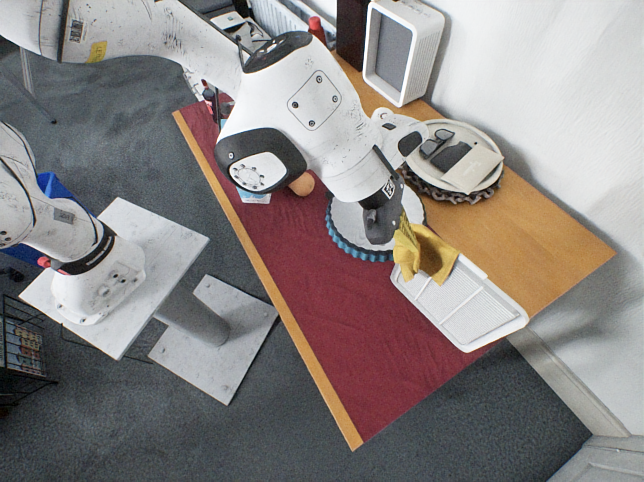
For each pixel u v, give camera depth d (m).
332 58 0.281
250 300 1.497
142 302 0.728
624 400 0.992
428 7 0.905
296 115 0.283
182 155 2.056
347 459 1.166
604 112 0.681
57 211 0.540
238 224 0.861
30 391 1.347
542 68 0.748
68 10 0.246
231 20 1.409
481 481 1.113
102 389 1.337
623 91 0.637
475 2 0.813
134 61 2.689
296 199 0.895
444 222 0.830
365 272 0.766
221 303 1.497
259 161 0.318
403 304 0.720
